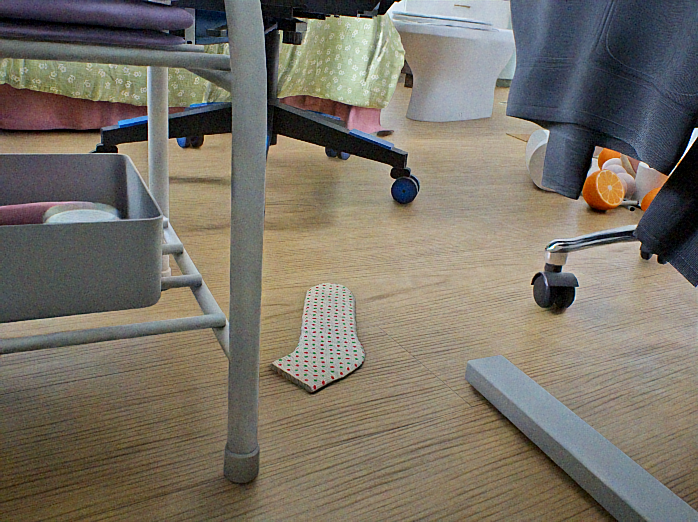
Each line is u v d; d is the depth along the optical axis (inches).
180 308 32.05
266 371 27.29
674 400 28.39
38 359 26.41
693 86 23.49
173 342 28.81
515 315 35.29
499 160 77.77
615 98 27.53
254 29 16.51
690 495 22.40
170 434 22.71
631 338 33.99
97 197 27.90
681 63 24.14
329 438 23.40
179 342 28.87
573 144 34.38
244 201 17.51
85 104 67.84
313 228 46.07
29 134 65.62
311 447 22.81
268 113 52.68
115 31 17.27
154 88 29.35
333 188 57.30
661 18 25.41
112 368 26.33
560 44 29.40
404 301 35.58
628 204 60.52
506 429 25.04
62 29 16.48
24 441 21.60
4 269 18.60
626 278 42.70
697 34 23.52
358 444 23.24
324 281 37.12
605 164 70.01
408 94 139.58
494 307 36.03
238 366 19.26
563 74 29.53
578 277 41.97
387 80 80.66
